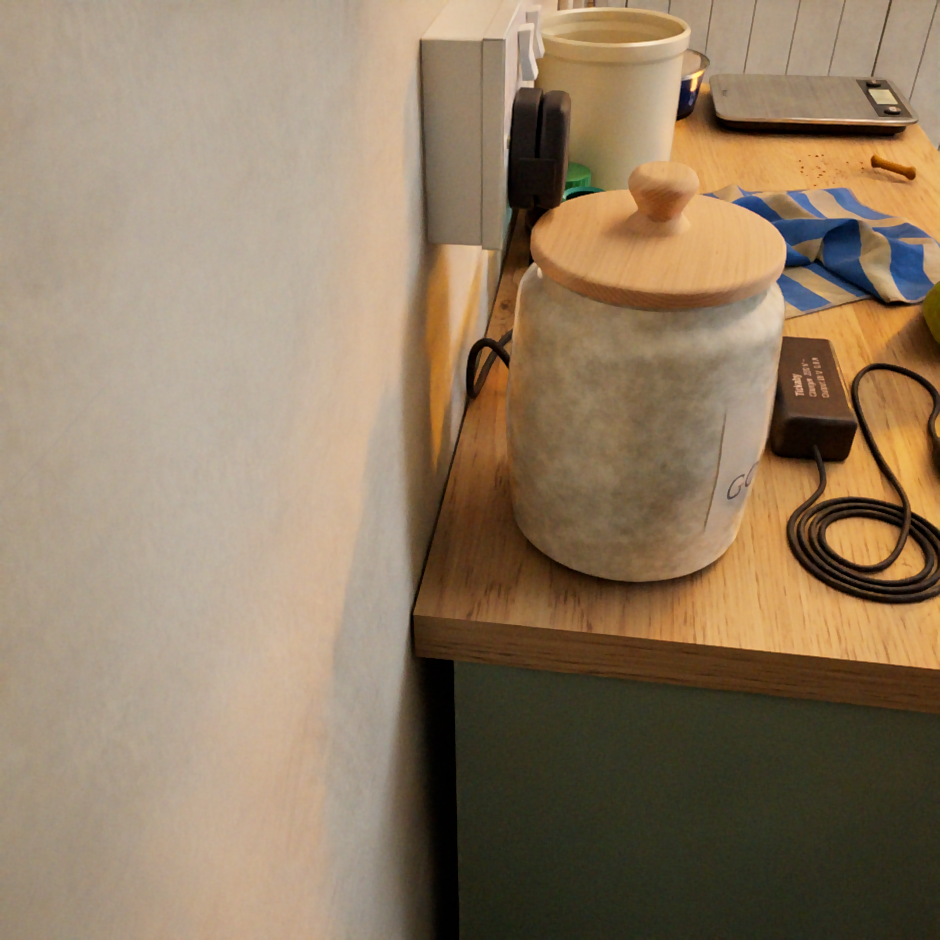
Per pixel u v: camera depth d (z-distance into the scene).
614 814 0.544
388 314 0.354
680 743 0.498
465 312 0.569
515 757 0.525
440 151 0.395
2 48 0.119
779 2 2.034
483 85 0.376
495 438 0.574
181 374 0.178
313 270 0.256
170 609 0.182
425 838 0.588
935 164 0.947
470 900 0.624
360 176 0.297
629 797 0.532
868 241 0.751
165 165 0.165
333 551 0.302
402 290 0.376
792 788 0.507
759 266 0.392
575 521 0.449
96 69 0.141
